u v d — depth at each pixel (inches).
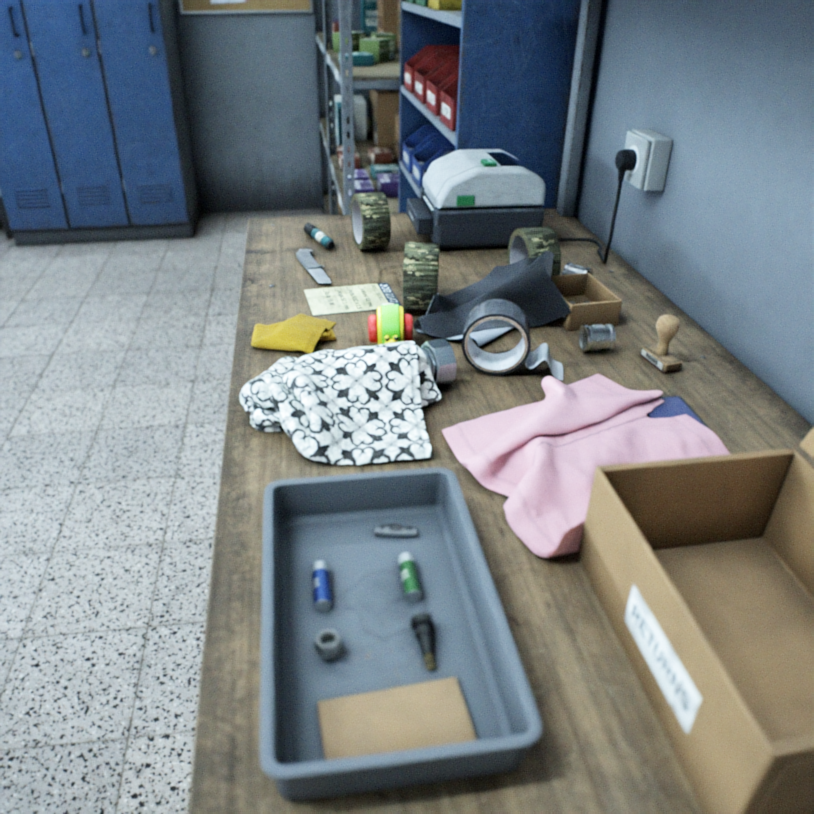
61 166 147.22
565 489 29.62
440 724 20.40
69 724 57.96
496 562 26.65
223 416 98.28
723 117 41.13
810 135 34.13
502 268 49.95
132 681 61.75
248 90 163.59
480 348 41.40
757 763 16.04
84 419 97.15
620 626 23.32
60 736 57.00
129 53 138.00
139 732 57.57
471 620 23.98
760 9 36.87
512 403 36.29
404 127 94.81
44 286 136.84
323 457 31.33
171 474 87.05
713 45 41.41
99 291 134.87
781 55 35.63
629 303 47.28
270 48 159.54
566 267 48.86
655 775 19.52
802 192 35.08
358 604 24.56
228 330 121.06
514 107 62.16
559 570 26.33
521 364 38.04
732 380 38.65
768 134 37.27
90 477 86.26
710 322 44.29
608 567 24.02
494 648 21.98
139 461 89.20
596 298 46.20
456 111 65.02
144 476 86.62
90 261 148.41
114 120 144.13
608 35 54.98
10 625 66.62
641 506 25.68
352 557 26.51
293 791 18.27
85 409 99.32
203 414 98.64
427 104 76.49
